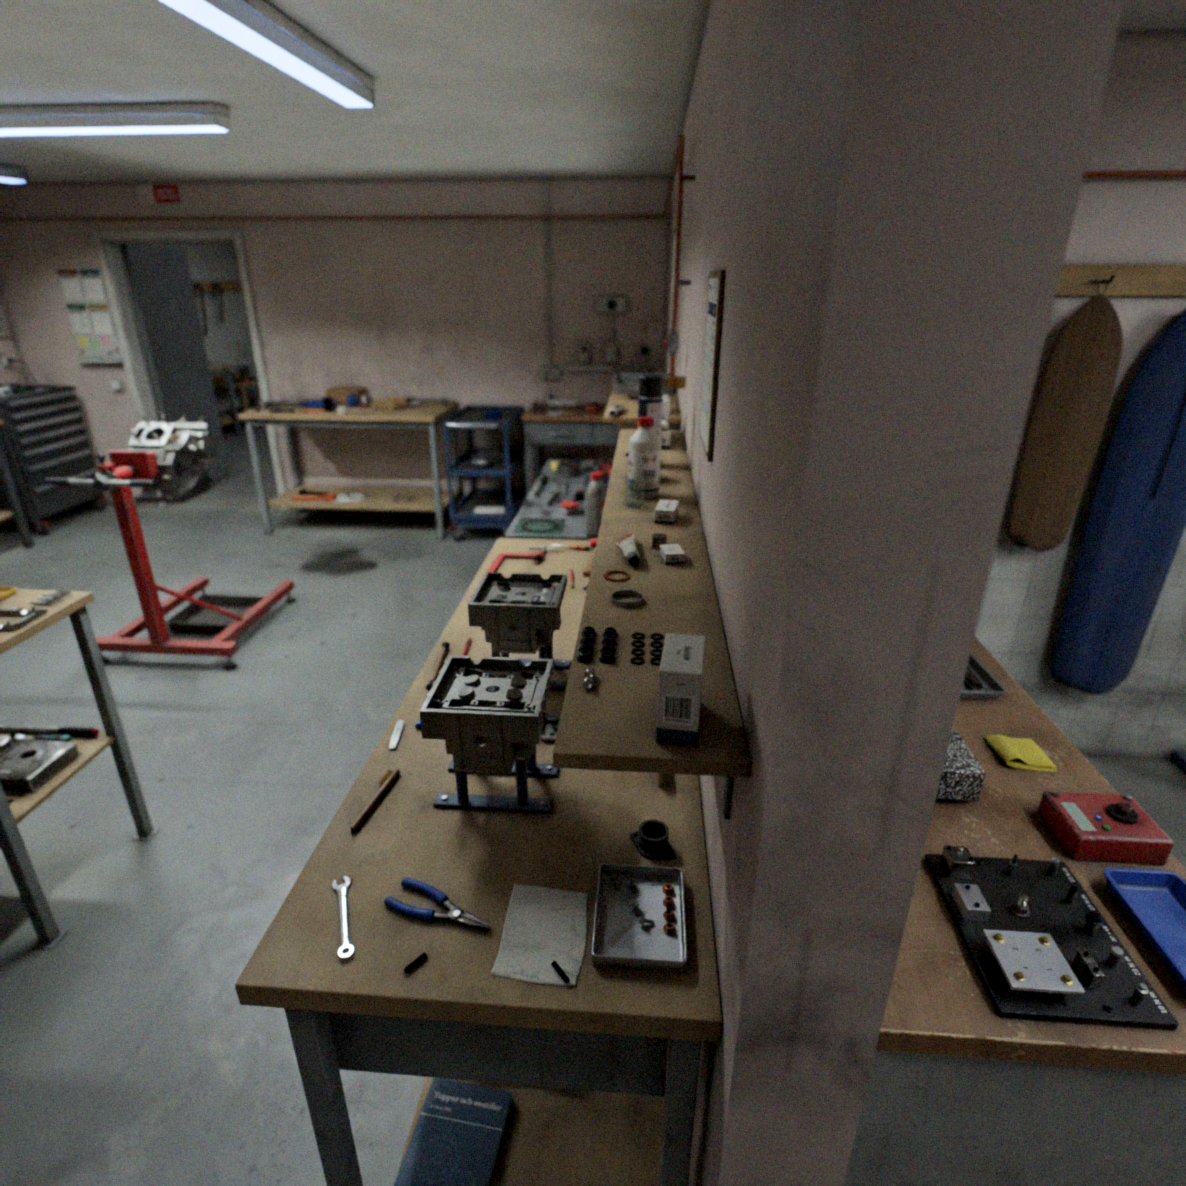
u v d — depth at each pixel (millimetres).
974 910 1053
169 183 5049
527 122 3148
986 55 439
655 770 764
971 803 1317
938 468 538
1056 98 445
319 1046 1042
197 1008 1885
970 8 431
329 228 5080
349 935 1027
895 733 631
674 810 1270
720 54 1420
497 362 5348
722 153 1309
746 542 846
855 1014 771
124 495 3203
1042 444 2350
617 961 971
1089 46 433
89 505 6067
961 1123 1006
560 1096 1485
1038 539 2470
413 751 1428
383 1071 1141
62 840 2448
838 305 500
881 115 455
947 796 1306
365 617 4064
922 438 531
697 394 1760
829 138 506
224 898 2220
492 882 1118
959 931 1054
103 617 4061
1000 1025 925
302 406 5252
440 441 5619
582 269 5052
